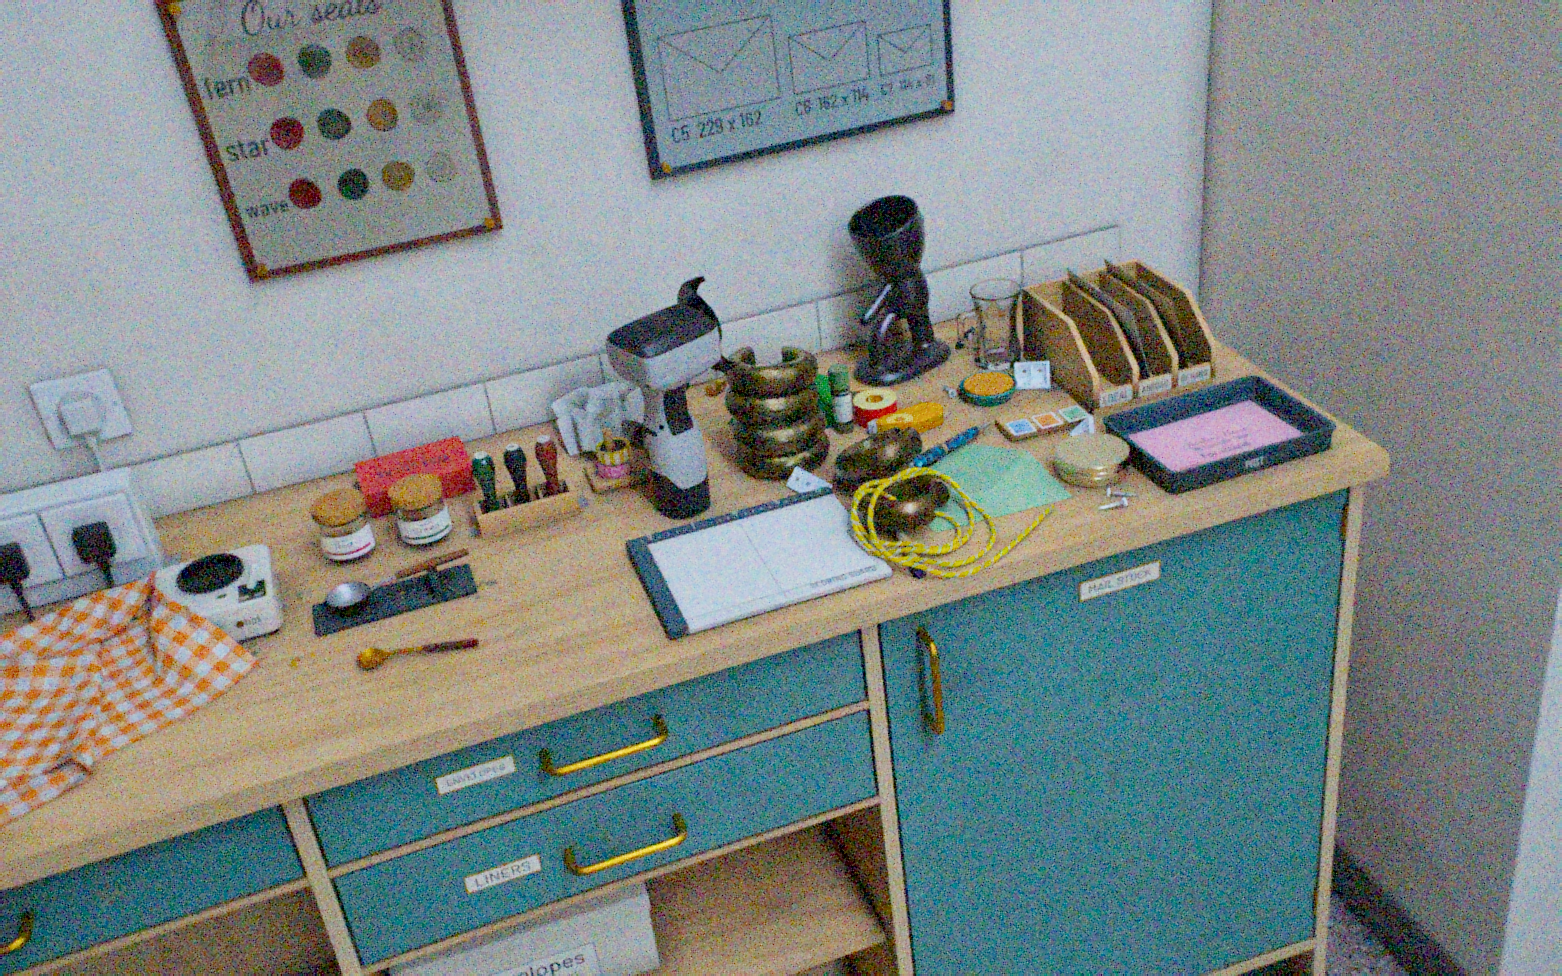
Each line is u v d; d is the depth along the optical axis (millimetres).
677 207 1907
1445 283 1730
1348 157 1831
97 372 1771
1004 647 1687
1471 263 1684
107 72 1640
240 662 1577
